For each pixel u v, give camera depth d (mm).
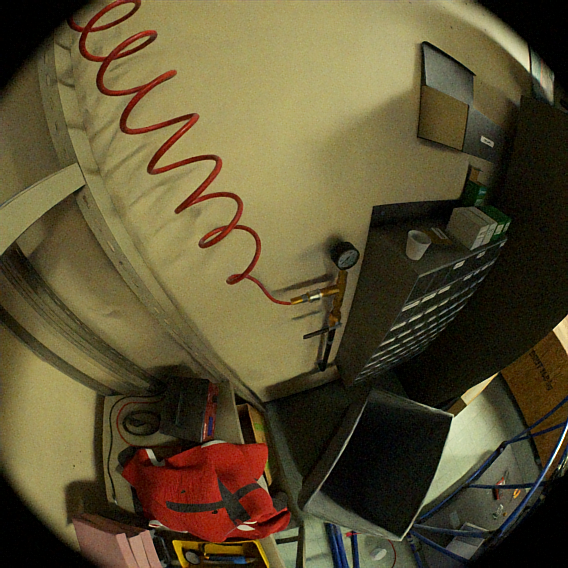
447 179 372
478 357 593
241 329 554
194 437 406
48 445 217
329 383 1320
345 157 297
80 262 267
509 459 407
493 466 453
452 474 639
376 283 456
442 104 185
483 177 388
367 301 521
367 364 616
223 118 211
